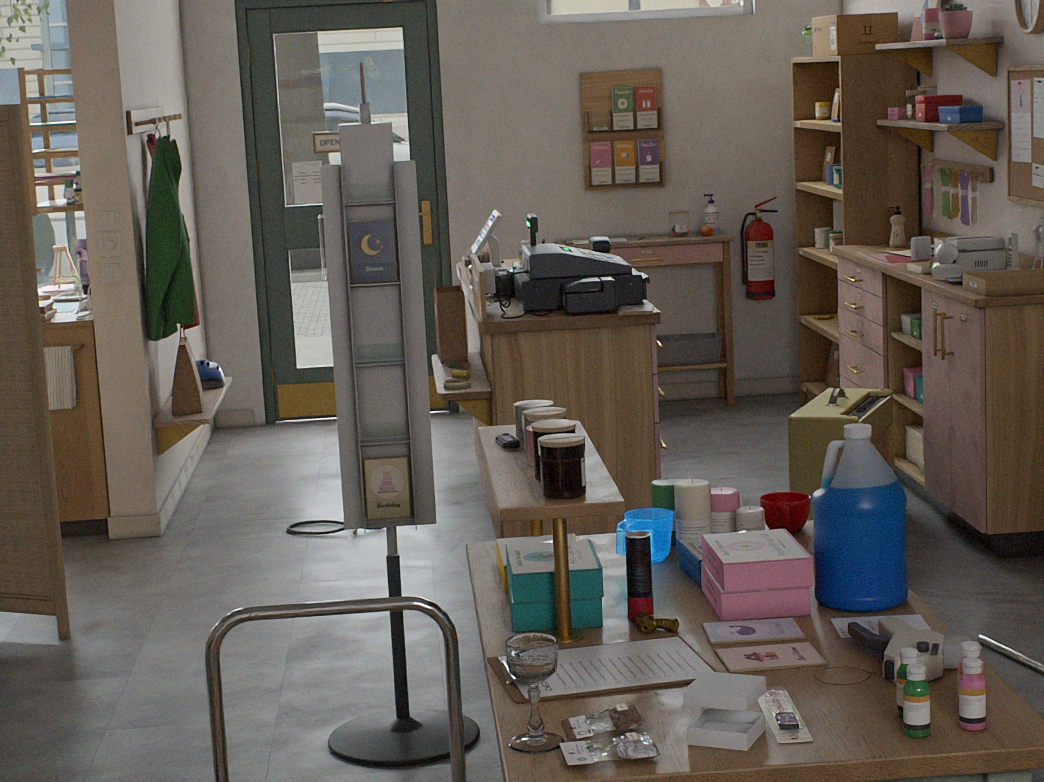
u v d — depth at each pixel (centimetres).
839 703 267.3
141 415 723.8
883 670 274.3
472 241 950.8
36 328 581.3
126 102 714.9
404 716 489.5
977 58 710.9
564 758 251.4
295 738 496.5
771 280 949.1
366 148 460.1
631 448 621.2
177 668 562.0
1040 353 625.4
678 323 964.9
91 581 667.9
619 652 294.4
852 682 276.0
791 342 970.6
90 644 591.2
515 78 939.0
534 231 649.9
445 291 702.0
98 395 726.4
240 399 955.9
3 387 591.2
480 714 507.9
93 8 697.8
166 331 735.2
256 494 796.9
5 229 580.3
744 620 308.4
